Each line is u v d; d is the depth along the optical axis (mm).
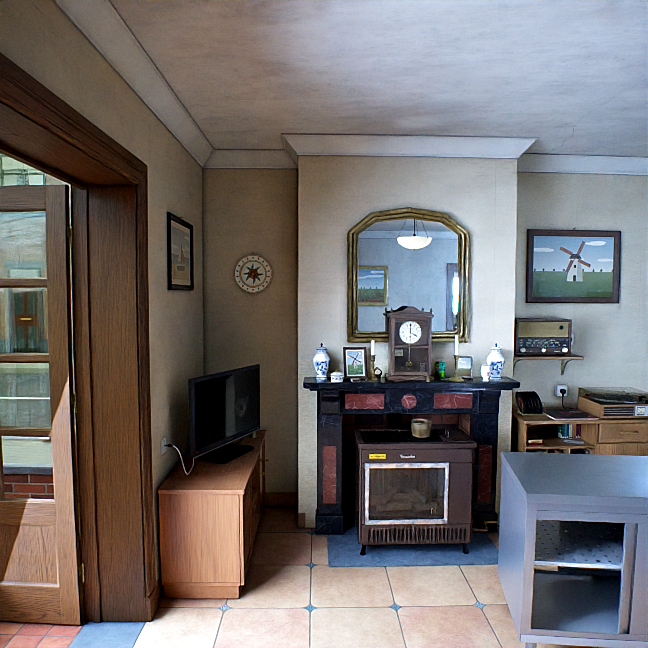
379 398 3525
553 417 3645
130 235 2453
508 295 3615
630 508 2104
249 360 3987
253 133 3418
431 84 2599
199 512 2749
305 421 3640
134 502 2529
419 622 2588
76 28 1795
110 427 2505
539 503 2158
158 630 2506
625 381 4055
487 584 2935
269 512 3945
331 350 3613
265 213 3924
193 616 2628
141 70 2318
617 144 3559
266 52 2257
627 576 2137
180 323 3286
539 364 4033
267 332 3977
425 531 3246
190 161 3517
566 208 3966
